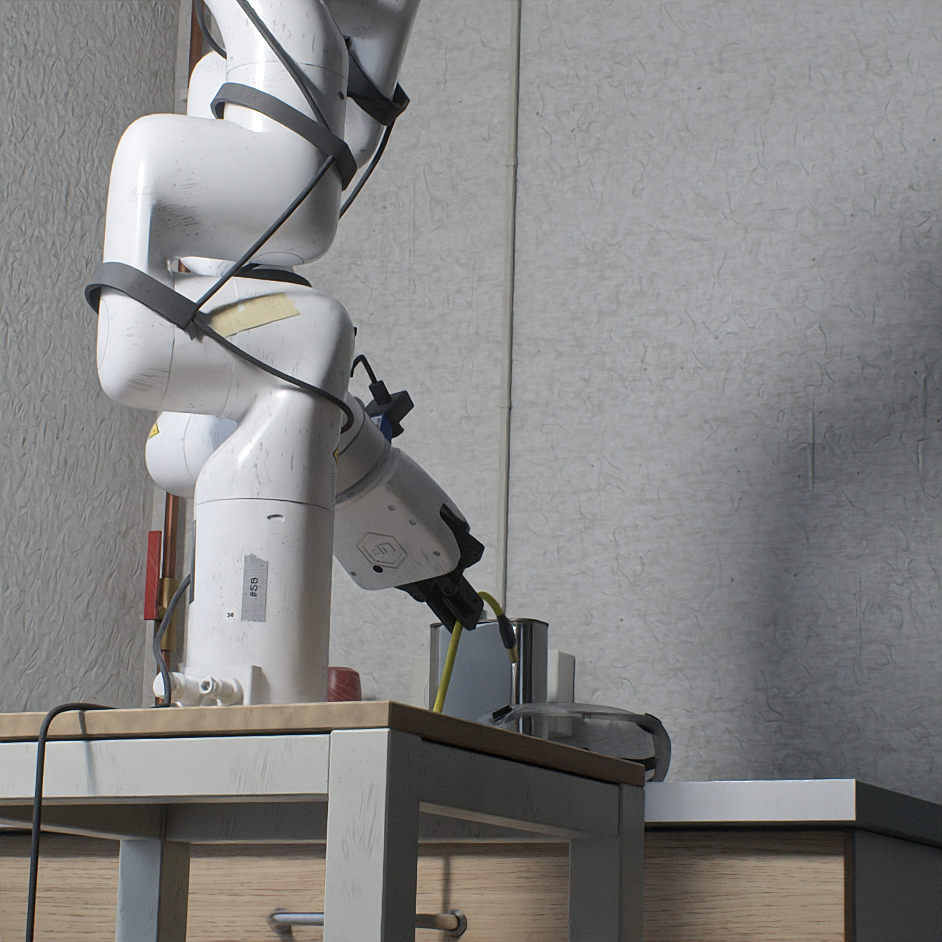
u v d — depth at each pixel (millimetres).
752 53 2645
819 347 2545
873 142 2560
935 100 2537
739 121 2637
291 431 1680
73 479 2768
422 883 2007
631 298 2657
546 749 1606
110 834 1827
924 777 2409
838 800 1817
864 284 2535
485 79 2797
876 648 2456
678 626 2560
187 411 1713
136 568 2862
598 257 2686
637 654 2575
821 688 2475
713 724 2521
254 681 1637
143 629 2866
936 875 2033
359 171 2853
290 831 1824
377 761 1427
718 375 2592
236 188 1698
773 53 2634
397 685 2702
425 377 2759
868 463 2497
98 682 2783
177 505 2841
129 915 1873
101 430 2821
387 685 2707
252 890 2081
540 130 2750
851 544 2489
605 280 2676
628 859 1707
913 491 2469
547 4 2777
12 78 2720
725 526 2556
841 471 2508
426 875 2007
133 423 2877
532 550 2656
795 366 2554
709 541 2562
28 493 2695
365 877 1417
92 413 2808
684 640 2554
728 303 2603
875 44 2580
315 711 1453
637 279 2658
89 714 1528
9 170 2704
